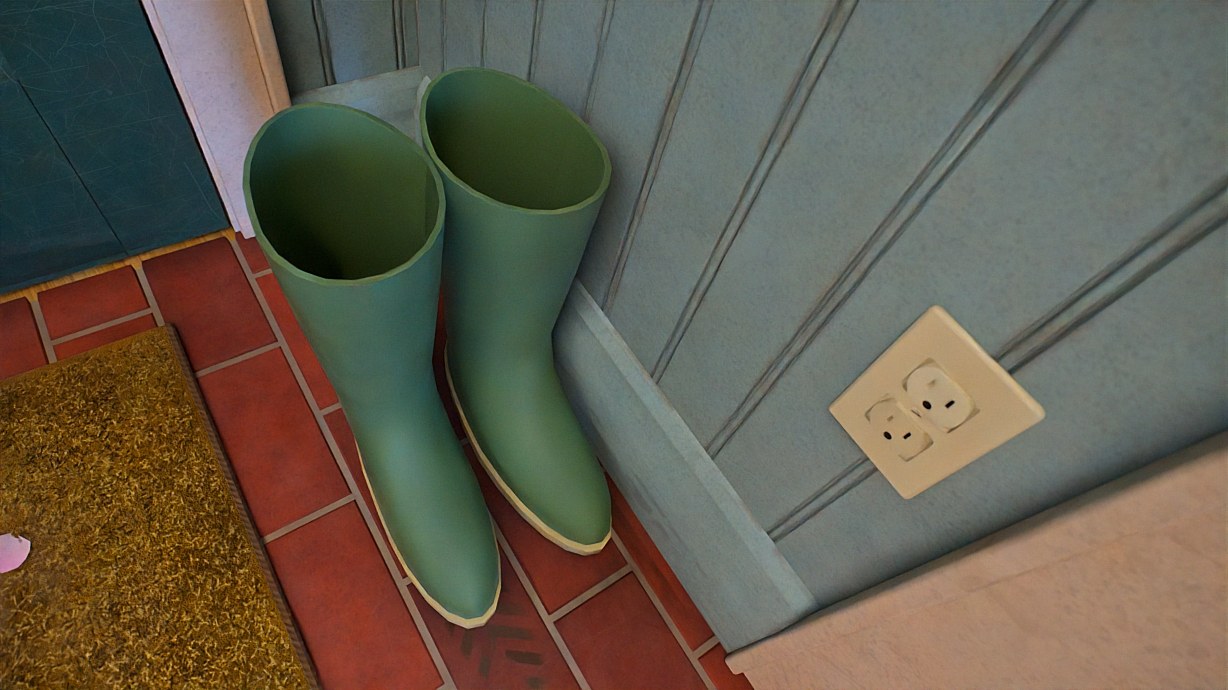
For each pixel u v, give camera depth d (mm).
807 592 532
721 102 403
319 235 535
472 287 526
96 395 682
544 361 636
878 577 454
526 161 554
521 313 543
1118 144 244
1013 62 266
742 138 400
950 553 382
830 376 417
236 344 749
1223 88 215
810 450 462
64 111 615
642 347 605
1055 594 321
